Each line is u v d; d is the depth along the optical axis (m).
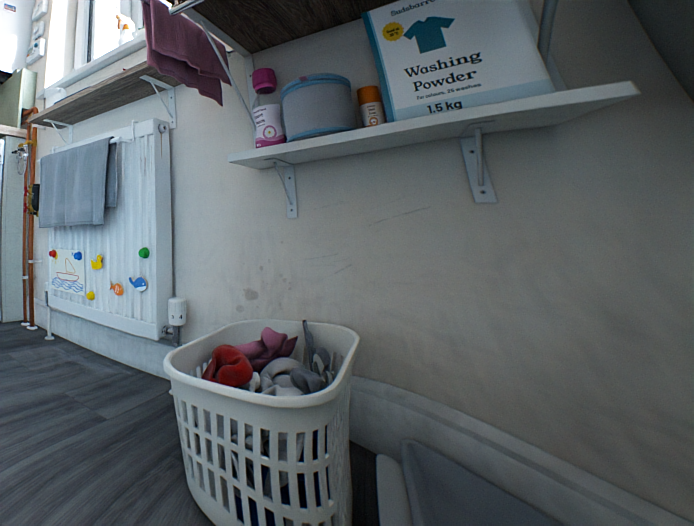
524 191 0.414
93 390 0.772
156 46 0.617
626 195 0.374
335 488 0.338
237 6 0.630
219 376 0.491
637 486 0.364
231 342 0.638
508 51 0.379
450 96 0.415
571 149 0.397
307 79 0.561
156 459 0.487
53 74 1.657
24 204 1.405
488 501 0.391
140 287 0.857
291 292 0.665
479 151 0.413
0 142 1.484
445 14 0.429
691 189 0.357
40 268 1.421
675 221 0.359
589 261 0.381
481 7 0.403
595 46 0.402
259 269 0.733
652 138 0.372
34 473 0.452
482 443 0.413
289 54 0.749
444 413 0.435
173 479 0.440
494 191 0.432
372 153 0.584
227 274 0.791
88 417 0.632
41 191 1.158
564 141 0.401
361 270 0.564
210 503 0.372
